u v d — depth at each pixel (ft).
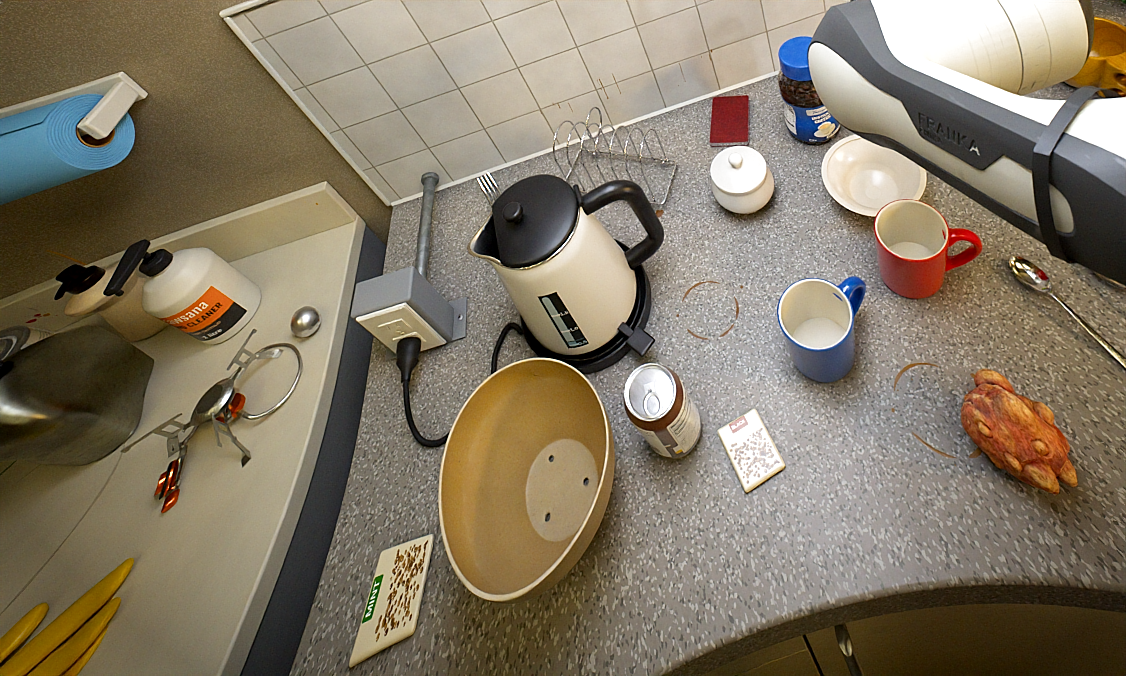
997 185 0.939
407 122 3.224
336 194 3.444
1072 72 1.277
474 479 2.117
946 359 2.159
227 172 3.258
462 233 3.246
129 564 2.559
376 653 2.114
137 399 3.019
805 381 2.236
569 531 2.093
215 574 2.438
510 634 2.009
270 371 2.930
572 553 1.778
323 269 3.327
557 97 3.299
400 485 2.376
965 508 1.907
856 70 1.249
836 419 2.117
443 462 2.023
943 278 2.313
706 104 3.438
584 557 2.049
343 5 2.772
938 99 1.033
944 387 2.102
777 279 2.567
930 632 2.600
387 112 3.163
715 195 2.817
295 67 2.917
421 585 2.138
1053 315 2.181
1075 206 0.807
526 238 2.225
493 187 3.431
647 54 3.231
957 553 1.863
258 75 2.943
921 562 1.862
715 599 1.907
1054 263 2.299
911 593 1.846
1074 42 1.231
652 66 3.285
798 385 2.232
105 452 2.911
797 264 2.591
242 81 2.948
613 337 2.474
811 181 2.877
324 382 2.812
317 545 2.605
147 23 2.694
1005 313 2.217
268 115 3.088
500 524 2.085
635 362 2.473
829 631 2.515
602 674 1.903
